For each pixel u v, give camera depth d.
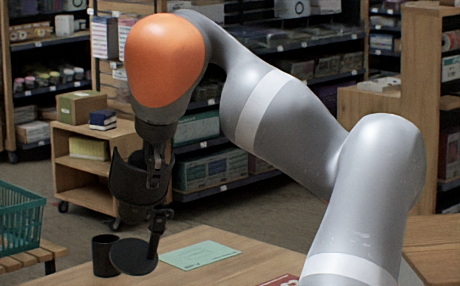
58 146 5.923
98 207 5.694
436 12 4.394
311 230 5.627
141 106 1.642
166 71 1.541
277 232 5.603
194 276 2.544
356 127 1.429
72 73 7.335
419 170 1.406
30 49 7.418
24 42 7.070
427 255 2.983
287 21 6.741
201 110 5.993
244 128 1.503
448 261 2.927
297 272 2.560
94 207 5.716
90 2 5.982
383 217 1.355
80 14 7.707
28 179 6.724
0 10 6.845
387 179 1.364
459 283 2.772
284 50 6.268
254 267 2.601
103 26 5.776
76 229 5.690
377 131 1.393
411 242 3.102
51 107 7.469
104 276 2.536
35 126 7.108
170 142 5.743
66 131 5.949
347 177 1.382
